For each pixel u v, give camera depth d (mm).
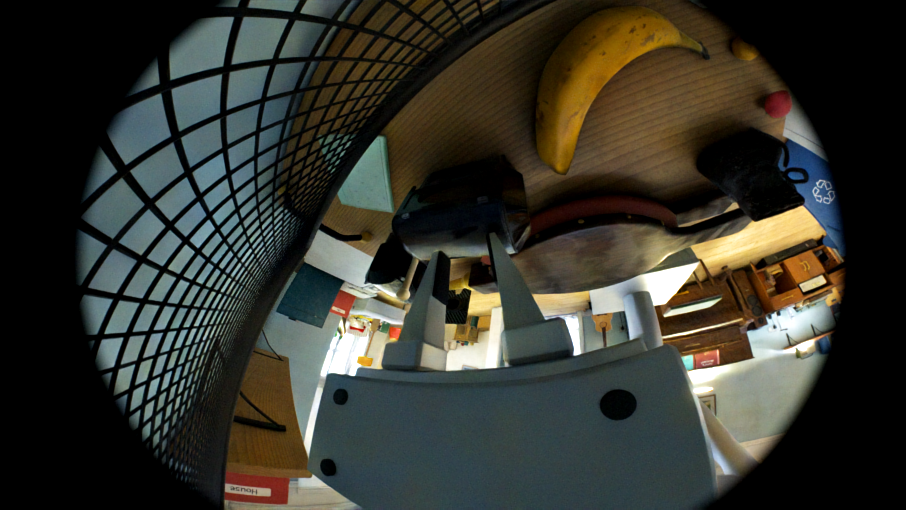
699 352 992
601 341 2193
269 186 164
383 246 217
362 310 2949
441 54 50
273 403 264
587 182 139
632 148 99
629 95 66
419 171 158
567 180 142
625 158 108
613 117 84
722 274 1099
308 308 616
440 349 65
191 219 67
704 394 808
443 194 113
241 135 68
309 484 408
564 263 182
